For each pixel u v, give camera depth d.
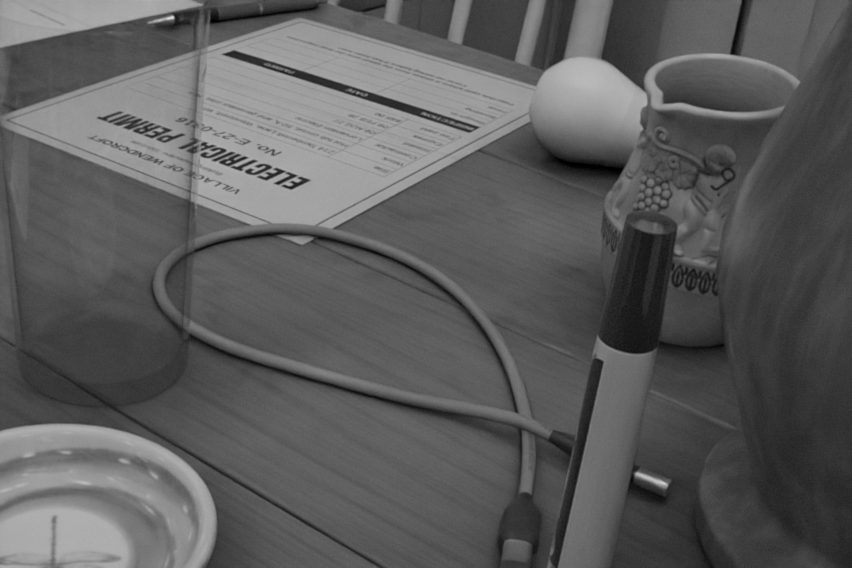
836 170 0.317
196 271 0.539
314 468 0.426
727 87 0.525
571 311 0.540
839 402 0.317
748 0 0.925
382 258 0.566
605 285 0.535
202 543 0.351
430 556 0.392
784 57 0.933
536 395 0.479
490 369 0.492
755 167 0.359
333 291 0.535
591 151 0.665
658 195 0.497
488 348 0.506
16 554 0.359
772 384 0.340
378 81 0.772
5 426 0.428
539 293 0.551
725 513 0.394
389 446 0.441
